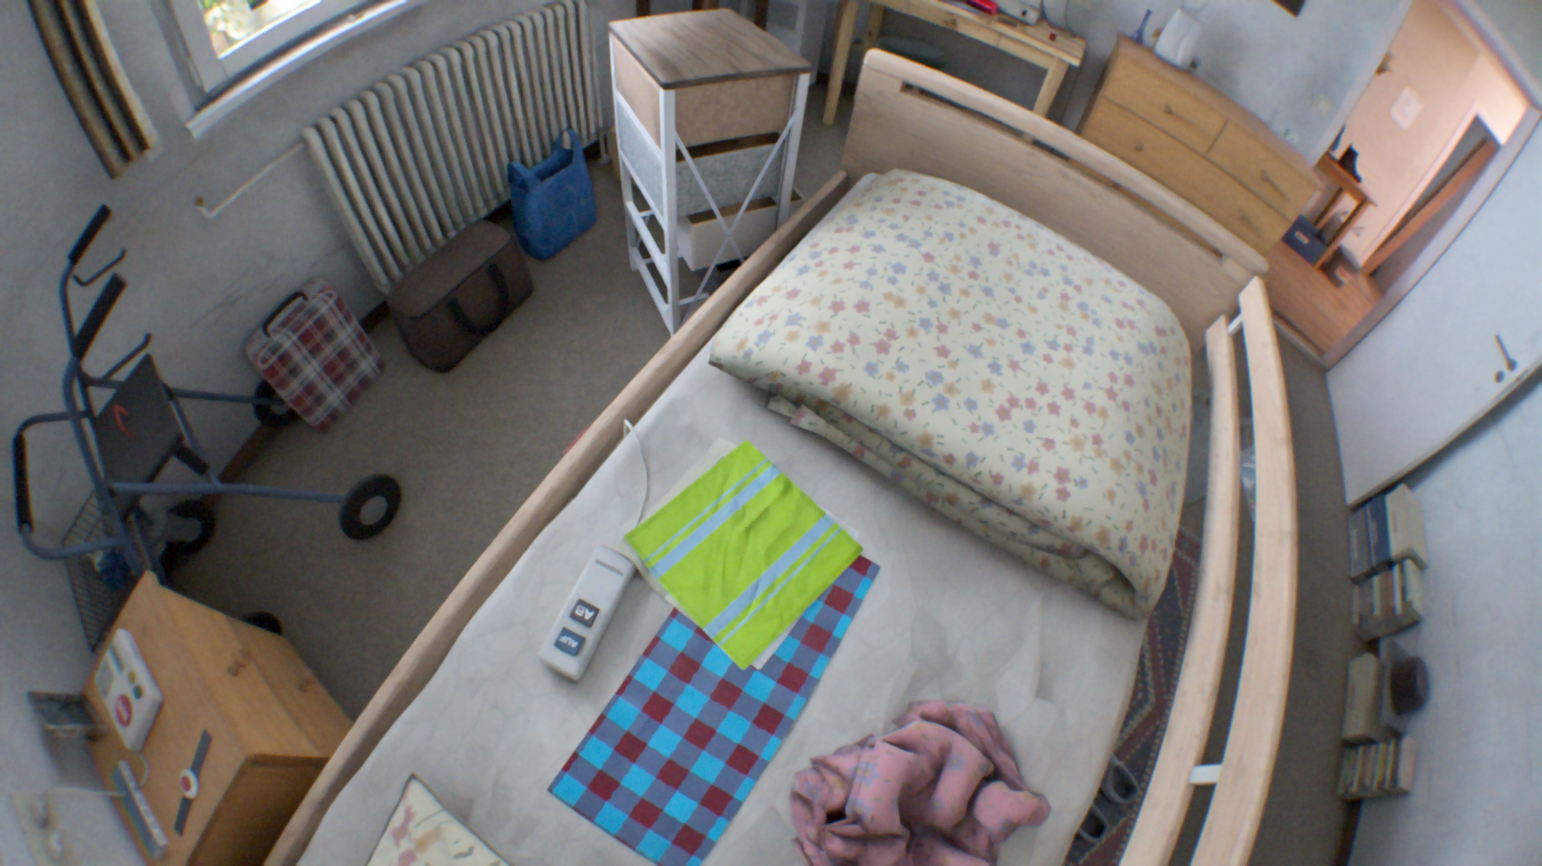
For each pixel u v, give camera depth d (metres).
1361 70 0.938
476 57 1.204
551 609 0.630
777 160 1.129
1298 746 0.971
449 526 1.189
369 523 1.087
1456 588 0.781
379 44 0.973
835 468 0.772
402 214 1.273
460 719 0.541
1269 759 0.350
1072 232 1.062
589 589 0.630
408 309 1.233
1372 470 1.358
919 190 1.000
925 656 0.641
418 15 1.015
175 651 0.458
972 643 0.653
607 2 1.409
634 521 0.703
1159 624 1.193
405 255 1.360
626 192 1.416
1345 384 1.701
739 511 0.721
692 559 0.681
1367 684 0.956
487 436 1.326
